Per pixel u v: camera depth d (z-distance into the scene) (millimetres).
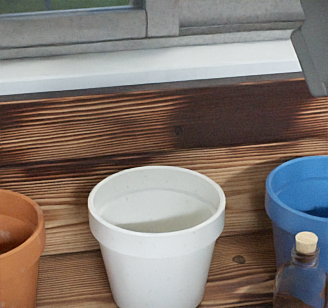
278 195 635
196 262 577
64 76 641
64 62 667
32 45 679
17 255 532
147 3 681
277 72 675
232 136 675
